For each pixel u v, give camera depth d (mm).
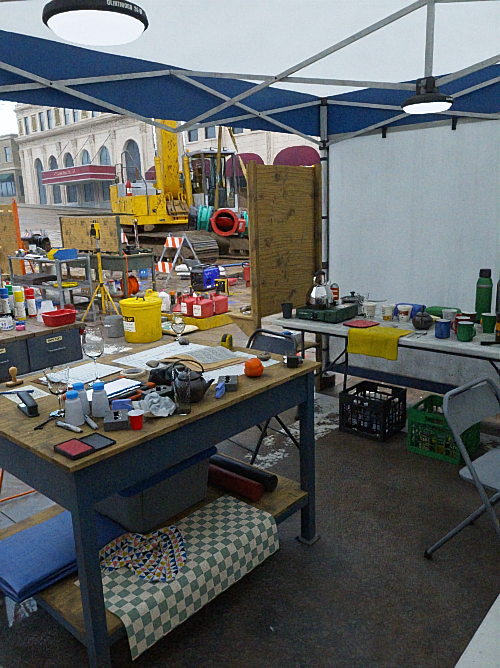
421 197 3850
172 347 2714
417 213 3893
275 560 2420
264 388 2092
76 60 2692
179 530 2113
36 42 2536
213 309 7120
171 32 2772
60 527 2172
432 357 4036
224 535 2166
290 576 2313
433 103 2095
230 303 8703
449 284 3841
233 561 2094
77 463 1513
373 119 3982
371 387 3889
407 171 3881
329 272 4486
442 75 3605
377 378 4382
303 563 2393
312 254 4292
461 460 3230
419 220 3892
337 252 4401
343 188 4248
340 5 3014
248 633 2017
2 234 8791
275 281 3989
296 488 2515
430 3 2086
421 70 3592
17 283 8002
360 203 4177
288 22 3009
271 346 3415
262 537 2223
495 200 3531
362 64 3628
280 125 3823
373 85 2314
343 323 3609
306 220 4176
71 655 1948
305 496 2468
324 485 3040
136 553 2025
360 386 3887
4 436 1752
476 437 3394
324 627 2032
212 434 1950
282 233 3978
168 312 7434
